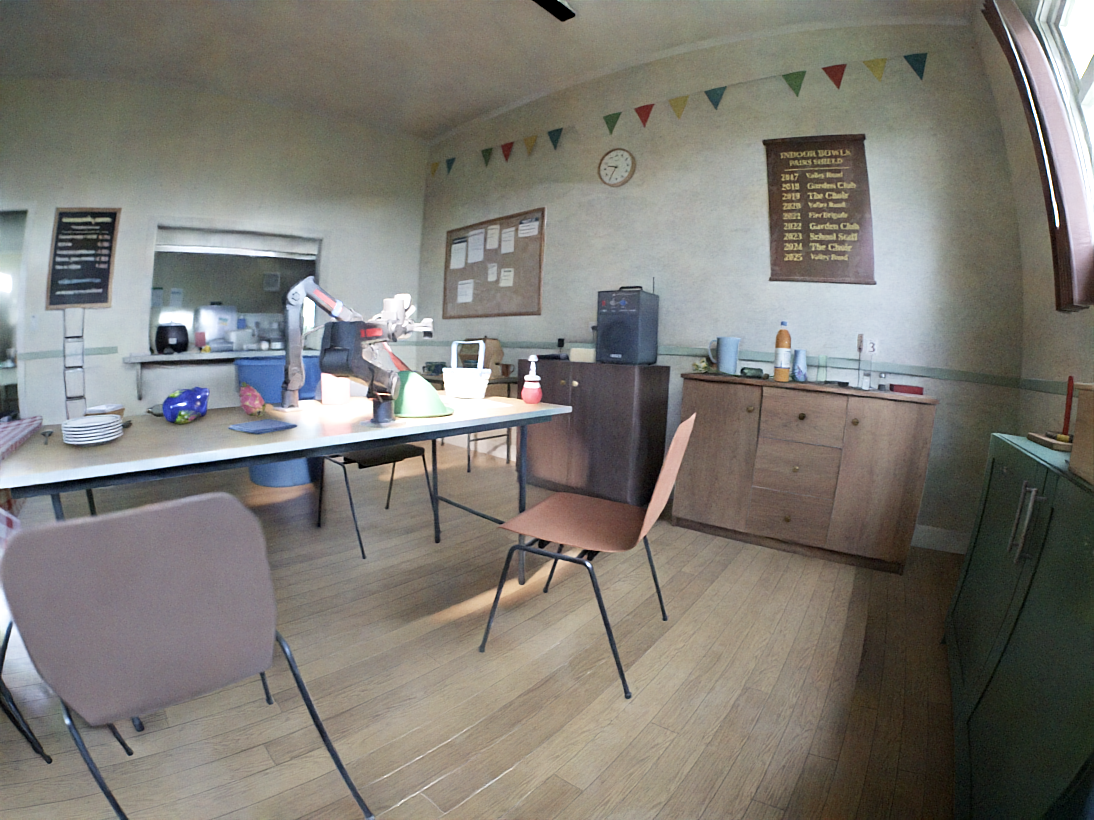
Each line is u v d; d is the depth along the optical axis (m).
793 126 2.152
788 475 1.989
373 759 0.794
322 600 1.460
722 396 2.179
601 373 2.643
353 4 1.898
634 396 2.519
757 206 2.387
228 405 3.129
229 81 2.379
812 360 2.281
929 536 1.880
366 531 2.144
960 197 1.611
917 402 1.578
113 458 0.619
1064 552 0.442
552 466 2.934
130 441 0.760
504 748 0.894
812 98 2.036
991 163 1.438
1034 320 1.328
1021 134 1.107
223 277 5.876
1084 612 0.320
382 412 1.149
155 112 2.085
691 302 2.734
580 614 1.548
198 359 2.852
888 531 1.678
